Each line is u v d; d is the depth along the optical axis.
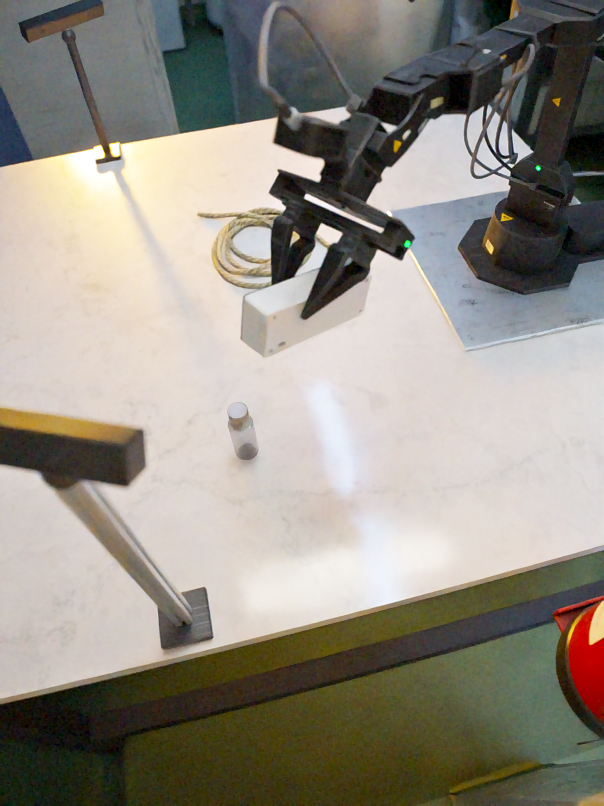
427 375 0.845
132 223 1.108
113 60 1.890
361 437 0.785
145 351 0.901
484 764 1.169
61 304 0.978
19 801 1.164
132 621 0.650
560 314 0.894
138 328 0.933
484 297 0.924
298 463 0.766
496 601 1.373
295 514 0.721
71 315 0.960
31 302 0.985
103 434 0.307
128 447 0.300
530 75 2.037
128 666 0.620
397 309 0.930
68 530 0.722
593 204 0.976
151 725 1.050
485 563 0.671
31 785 1.182
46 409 0.841
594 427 0.776
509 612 1.142
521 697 1.243
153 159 1.247
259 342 0.523
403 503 0.723
